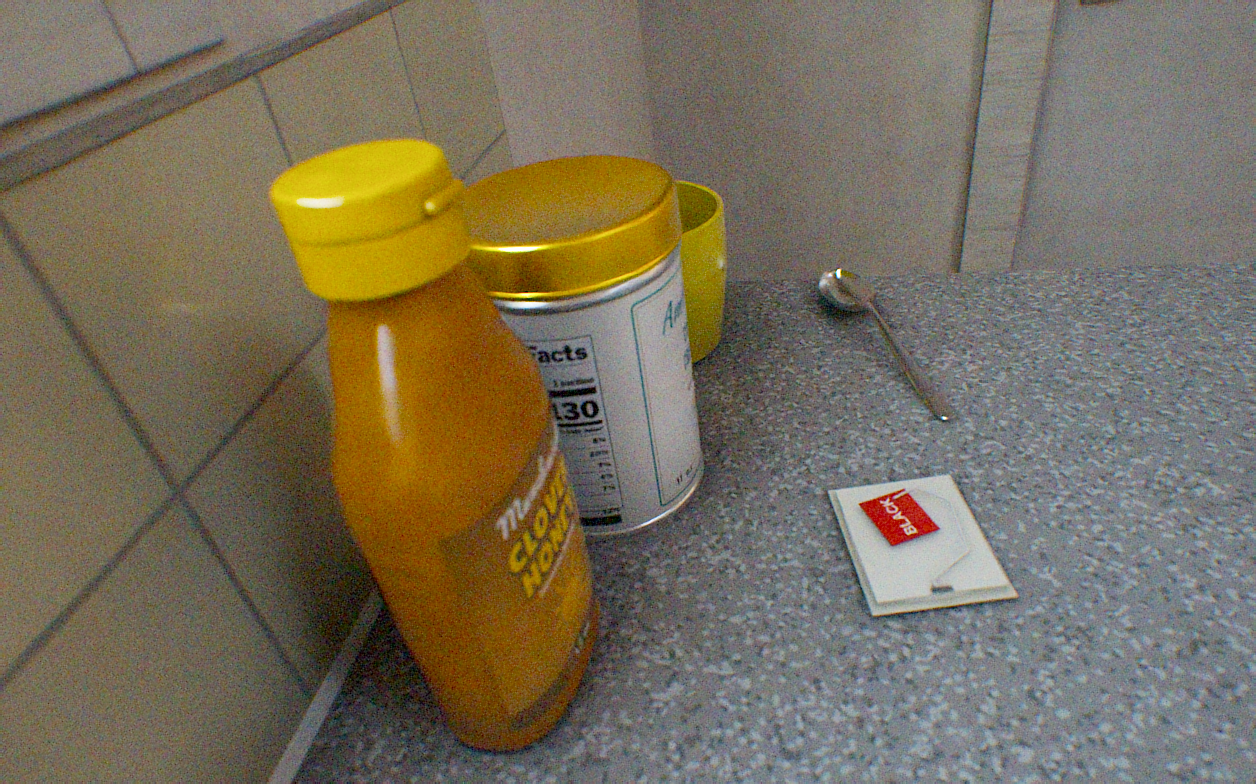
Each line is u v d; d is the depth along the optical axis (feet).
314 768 0.814
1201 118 2.976
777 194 3.132
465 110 1.275
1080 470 1.031
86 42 0.612
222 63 0.770
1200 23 2.796
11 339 0.537
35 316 0.554
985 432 1.114
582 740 0.804
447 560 0.622
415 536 0.605
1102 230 3.282
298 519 0.842
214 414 0.722
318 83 0.883
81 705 0.586
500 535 0.650
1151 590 0.867
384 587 0.663
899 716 0.784
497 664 0.707
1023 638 0.838
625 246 0.812
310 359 0.866
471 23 1.300
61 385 0.572
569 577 0.787
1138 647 0.813
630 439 0.949
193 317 0.698
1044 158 3.143
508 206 0.891
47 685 0.560
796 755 0.764
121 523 0.621
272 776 0.794
